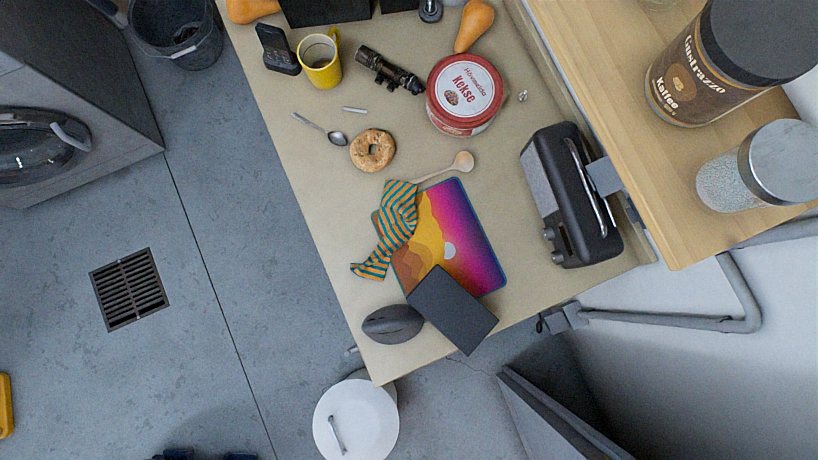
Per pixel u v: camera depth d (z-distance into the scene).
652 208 0.503
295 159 1.010
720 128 0.518
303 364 1.810
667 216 0.502
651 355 1.141
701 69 0.427
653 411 1.276
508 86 1.036
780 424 0.779
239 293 1.854
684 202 0.504
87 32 1.683
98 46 1.723
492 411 1.781
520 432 1.673
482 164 1.008
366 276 0.961
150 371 1.806
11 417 1.770
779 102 0.523
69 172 1.783
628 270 0.972
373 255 0.956
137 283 1.873
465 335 0.841
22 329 1.833
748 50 0.392
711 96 0.443
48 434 1.770
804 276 0.606
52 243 1.887
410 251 0.974
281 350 1.818
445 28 1.059
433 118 0.996
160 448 1.761
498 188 0.999
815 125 0.508
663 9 0.541
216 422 1.776
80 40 1.603
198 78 2.000
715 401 0.946
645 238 0.931
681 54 0.446
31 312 1.843
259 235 1.891
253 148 1.950
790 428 0.759
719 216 0.502
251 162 1.940
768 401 0.784
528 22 1.006
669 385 1.115
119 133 1.687
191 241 1.888
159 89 1.993
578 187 0.840
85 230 1.895
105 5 1.727
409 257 0.972
